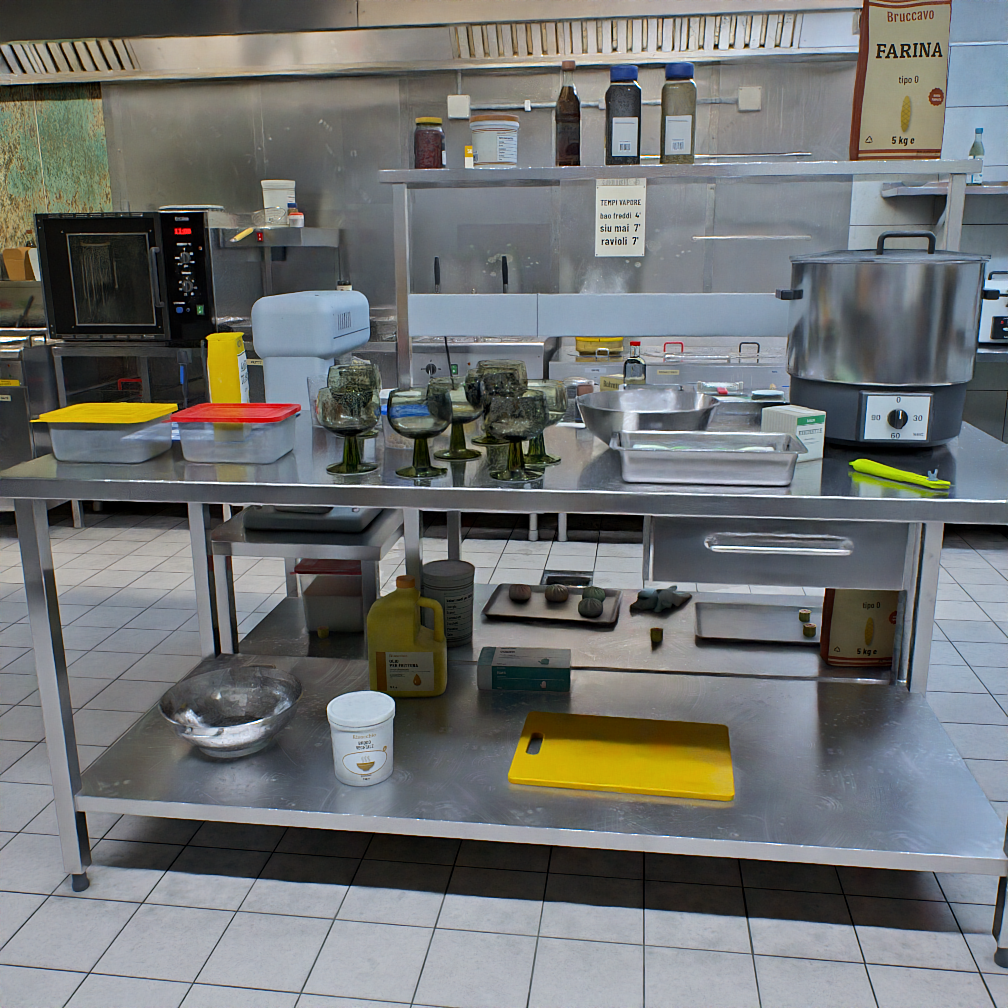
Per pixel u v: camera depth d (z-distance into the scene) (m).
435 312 2.413
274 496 1.715
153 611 3.595
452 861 2.119
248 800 1.951
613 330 2.366
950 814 1.881
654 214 4.637
